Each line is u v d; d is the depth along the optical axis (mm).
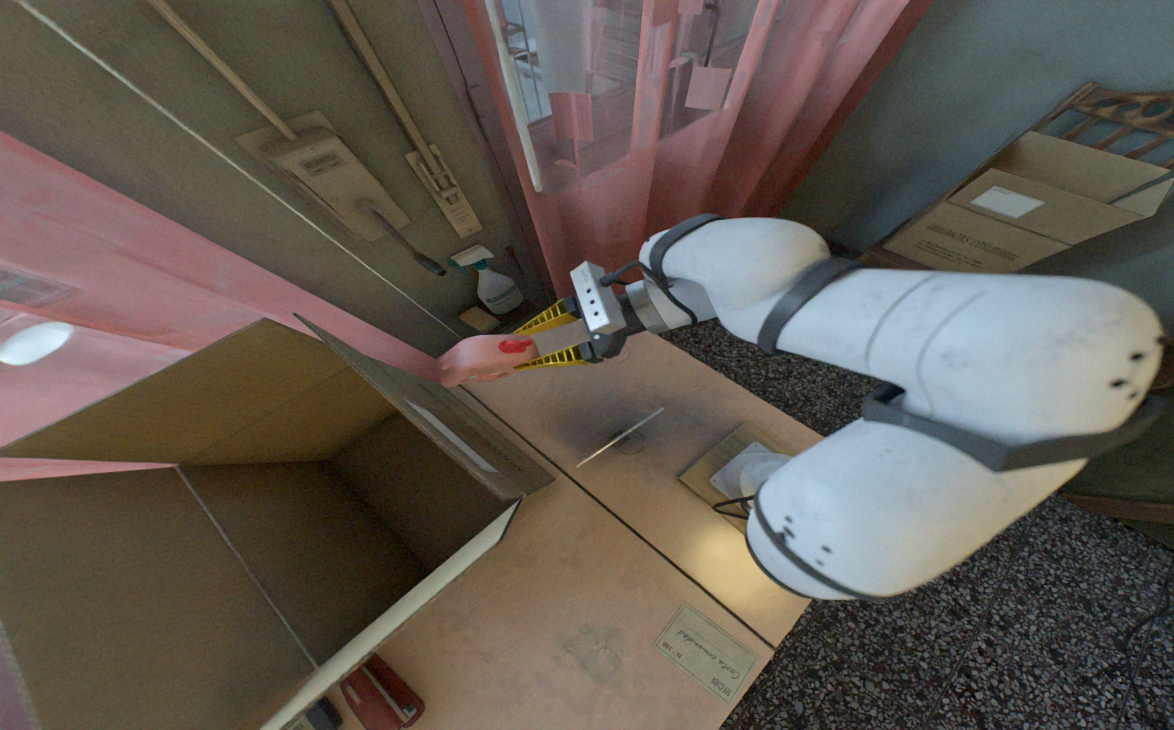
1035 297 122
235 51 331
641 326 340
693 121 971
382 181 514
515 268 908
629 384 655
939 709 941
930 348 141
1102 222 811
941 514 137
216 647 265
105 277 272
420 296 757
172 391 323
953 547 135
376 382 300
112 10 275
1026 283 129
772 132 866
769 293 205
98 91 299
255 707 250
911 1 885
